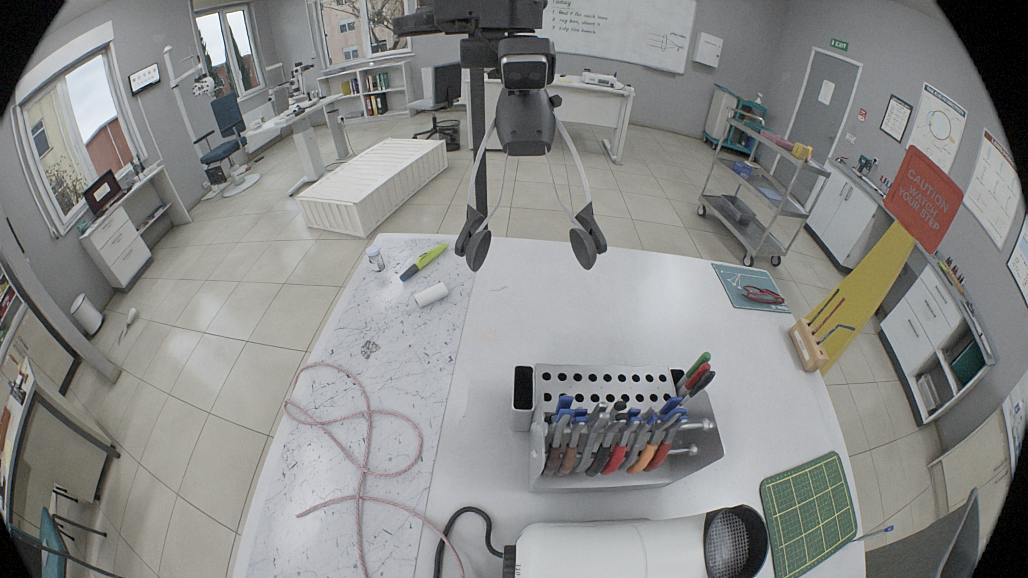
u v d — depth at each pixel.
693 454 0.289
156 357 1.286
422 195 2.344
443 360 0.481
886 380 1.159
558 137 3.331
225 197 2.725
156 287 1.731
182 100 1.999
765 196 1.587
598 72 3.532
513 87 0.257
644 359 0.483
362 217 1.883
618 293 0.580
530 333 0.518
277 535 0.291
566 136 0.291
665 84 3.461
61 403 0.503
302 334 1.448
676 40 2.906
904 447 0.819
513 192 2.363
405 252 0.655
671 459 0.338
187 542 0.696
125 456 0.839
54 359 0.802
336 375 0.458
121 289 1.671
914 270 1.182
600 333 0.518
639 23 2.852
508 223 2.070
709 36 2.638
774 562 0.249
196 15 1.543
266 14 2.619
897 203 0.428
